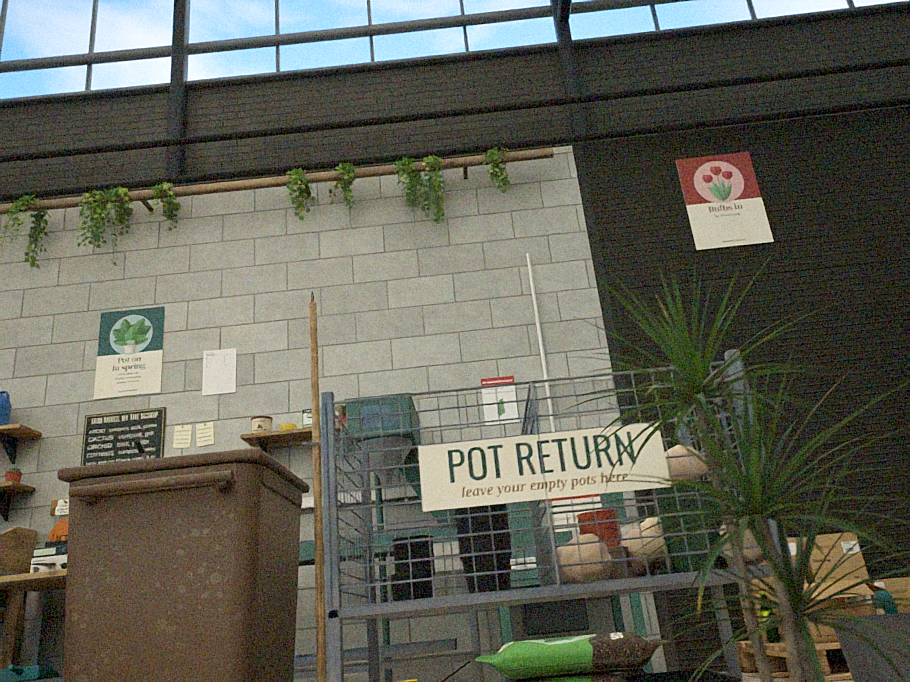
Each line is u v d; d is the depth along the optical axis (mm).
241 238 4995
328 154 5325
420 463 1804
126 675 1736
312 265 4899
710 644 3979
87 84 5655
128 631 1765
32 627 4167
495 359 4607
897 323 4574
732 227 4848
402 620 4089
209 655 1741
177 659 1742
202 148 5391
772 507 1233
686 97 5360
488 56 5560
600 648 2855
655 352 4577
